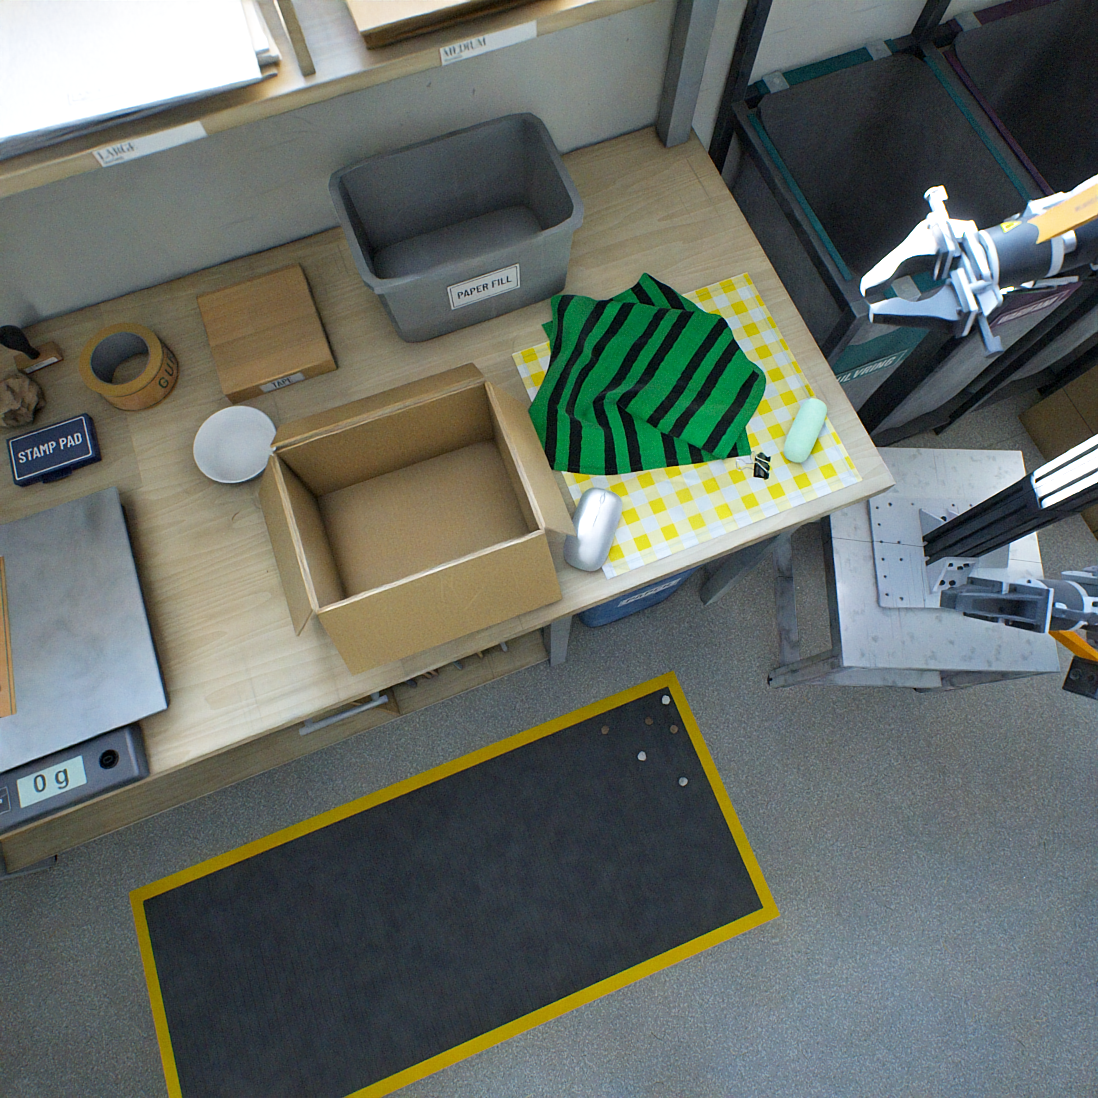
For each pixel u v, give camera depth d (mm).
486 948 1581
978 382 1803
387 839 1647
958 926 1593
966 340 1267
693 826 1651
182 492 939
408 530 918
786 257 1149
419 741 1714
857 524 1371
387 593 743
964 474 1400
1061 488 994
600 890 1613
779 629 1671
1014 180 1050
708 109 1148
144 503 935
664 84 1030
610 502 908
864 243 1397
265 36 579
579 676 1757
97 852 1645
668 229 1056
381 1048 1526
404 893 1614
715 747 1707
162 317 1016
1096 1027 1536
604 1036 1535
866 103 1198
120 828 1510
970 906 1605
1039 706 1731
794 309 1016
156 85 547
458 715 1731
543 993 1554
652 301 1009
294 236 1068
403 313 926
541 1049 1528
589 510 903
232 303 987
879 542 1350
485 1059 1524
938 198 649
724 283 1027
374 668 871
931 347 1412
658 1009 1549
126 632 839
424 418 841
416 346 1001
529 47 930
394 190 960
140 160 872
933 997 1553
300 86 581
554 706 1736
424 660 874
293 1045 1529
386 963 1573
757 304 1017
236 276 1036
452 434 905
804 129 1202
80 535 874
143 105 543
